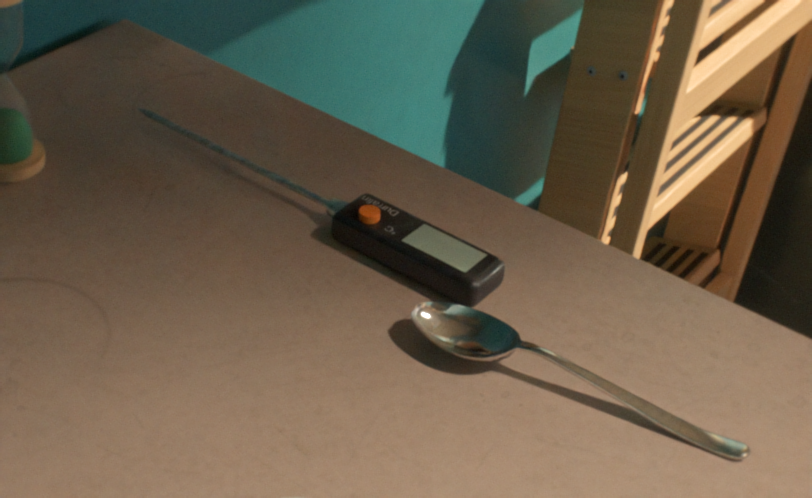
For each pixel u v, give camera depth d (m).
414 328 0.554
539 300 0.575
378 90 1.007
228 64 0.849
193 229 0.595
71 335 0.534
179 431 0.497
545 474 0.495
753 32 1.263
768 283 1.719
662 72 1.129
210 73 0.702
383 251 0.579
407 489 0.484
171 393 0.512
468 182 0.642
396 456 0.496
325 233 0.600
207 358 0.530
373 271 0.582
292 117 0.675
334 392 0.520
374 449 0.498
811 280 1.680
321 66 0.933
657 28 1.125
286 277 0.574
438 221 0.615
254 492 0.476
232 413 0.507
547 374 0.538
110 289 0.558
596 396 0.530
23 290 0.553
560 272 0.592
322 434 0.502
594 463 0.501
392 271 0.583
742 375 0.547
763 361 0.555
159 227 0.594
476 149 1.179
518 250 0.602
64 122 0.654
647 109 1.154
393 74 1.015
